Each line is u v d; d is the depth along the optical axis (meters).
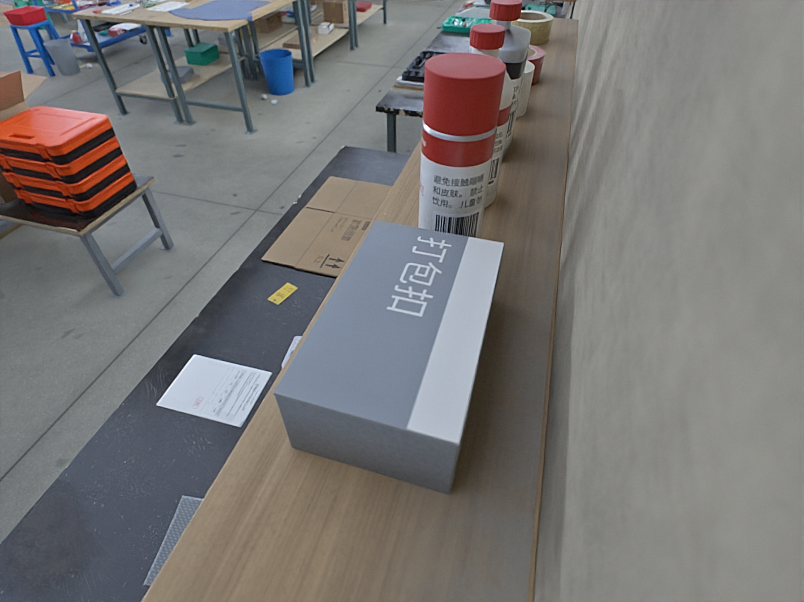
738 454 0.098
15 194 2.267
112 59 5.251
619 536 0.156
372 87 4.608
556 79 0.890
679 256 0.156
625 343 0.196
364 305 0.341
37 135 1.965
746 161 0.123
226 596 0.267
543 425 0.348
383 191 1.639
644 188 0.218
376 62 5.171
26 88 2.261
